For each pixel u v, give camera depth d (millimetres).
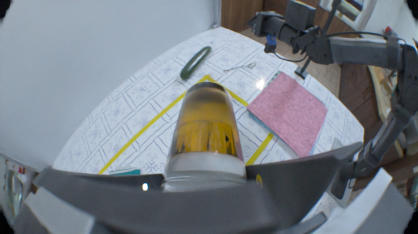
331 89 1513
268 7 1897
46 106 225
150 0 335
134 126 397
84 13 191
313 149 332
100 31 282
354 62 133
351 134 334
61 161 322
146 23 400
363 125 551
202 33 643
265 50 349
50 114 252
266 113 382
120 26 329
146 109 425
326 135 348
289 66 505
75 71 287
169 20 463
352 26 1035
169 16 448
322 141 340
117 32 337
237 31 2115
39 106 193
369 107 533
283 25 243
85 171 316
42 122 222
